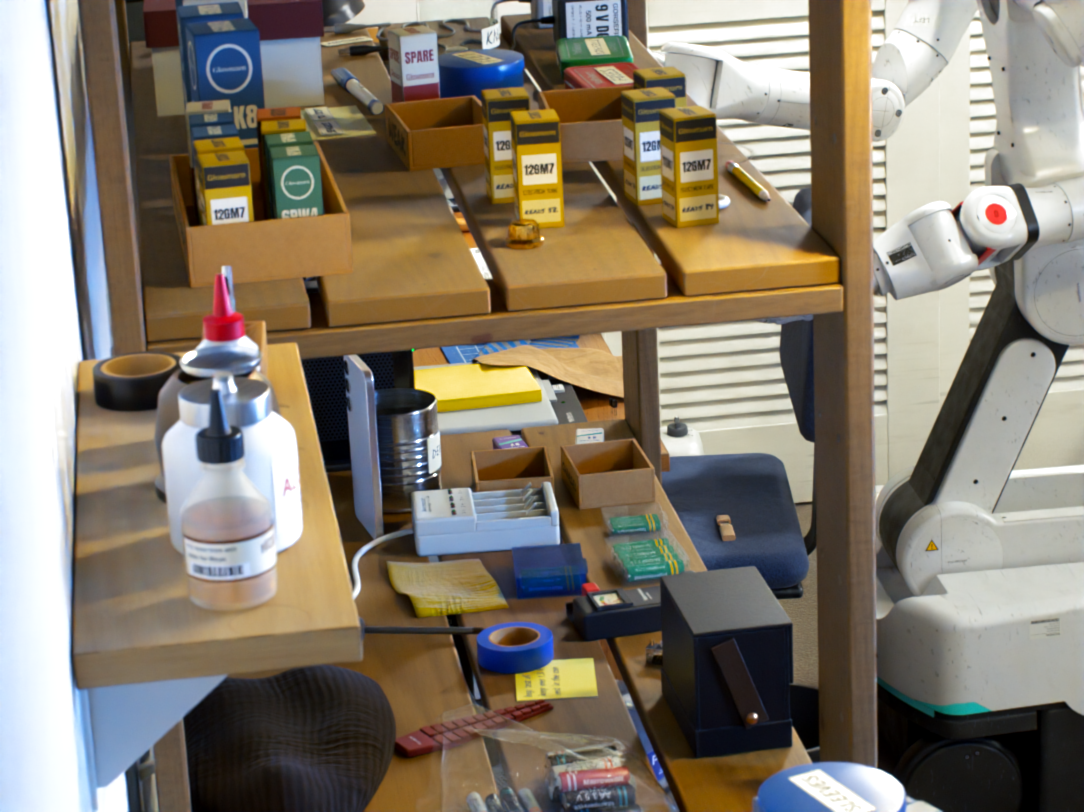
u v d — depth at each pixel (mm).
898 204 5185
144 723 1352
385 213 1988
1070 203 3653
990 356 3995
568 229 1927
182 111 2312
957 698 3901
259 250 1833
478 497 2534
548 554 2466
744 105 3933
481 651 2240
